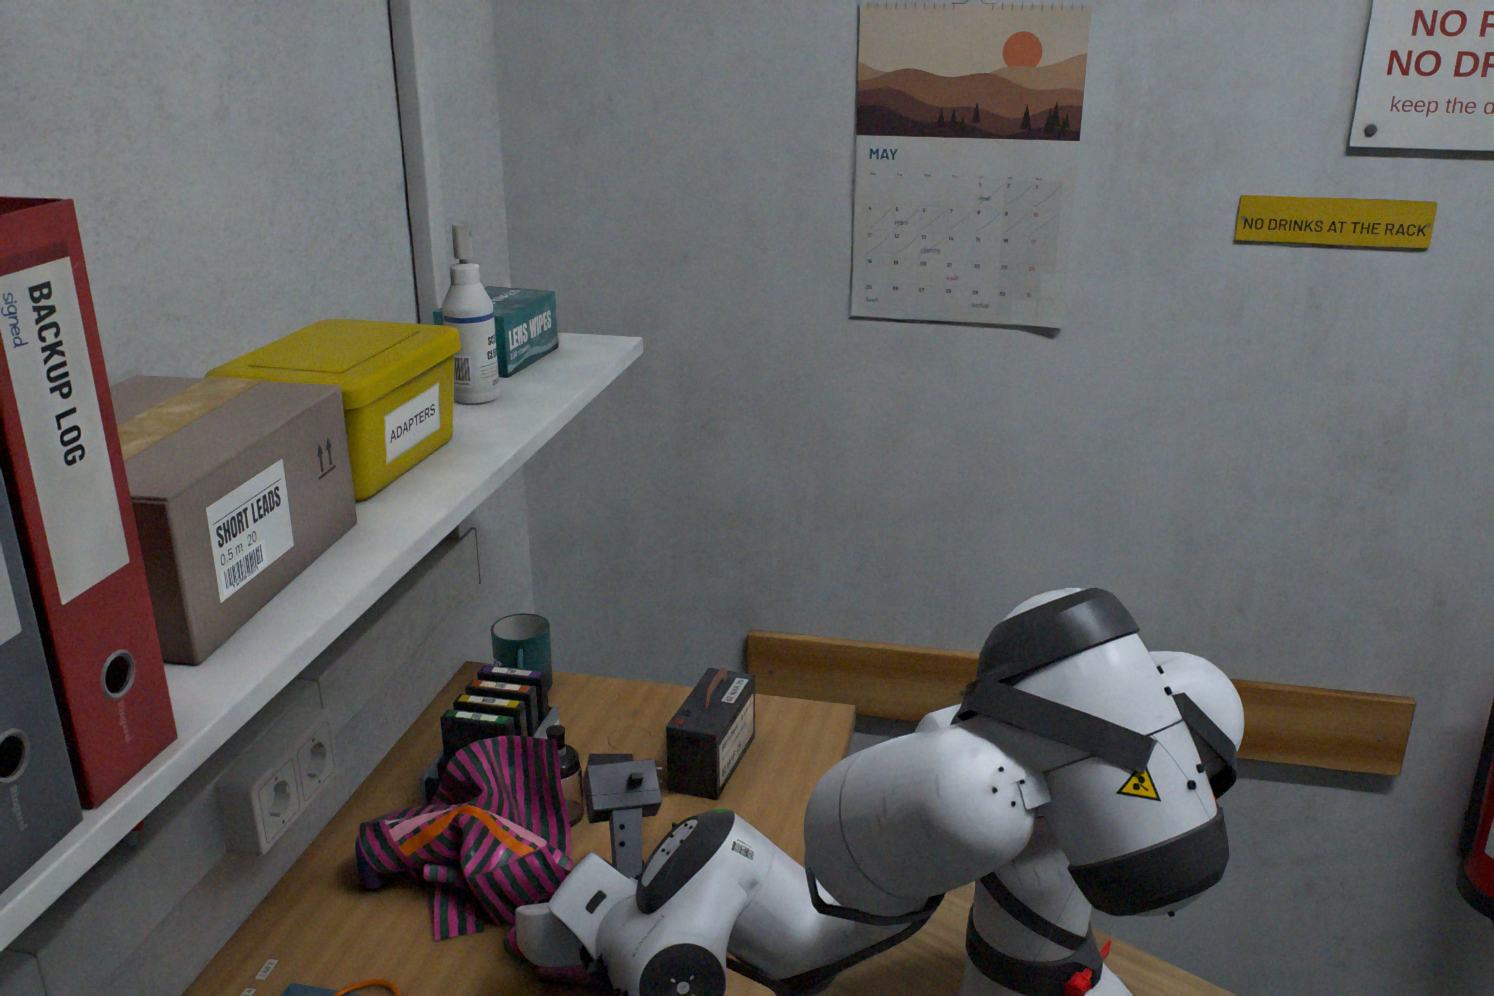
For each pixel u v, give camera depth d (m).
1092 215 1.740
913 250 1.805
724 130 1.805
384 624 1.570
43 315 0.636
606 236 1.899
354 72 1.468
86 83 1.058
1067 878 1.174
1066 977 1.208
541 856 1.356
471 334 1.326
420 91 1.560
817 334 1.885
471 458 1.207
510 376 1.445
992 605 1.984
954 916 1.471
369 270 1.539
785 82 1.763
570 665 2.194
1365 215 1.662
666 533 2.060
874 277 1.831
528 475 2.075
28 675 0.646
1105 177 1.718
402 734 1.724
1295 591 1.872
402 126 1.576
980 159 1.740
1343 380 1.748
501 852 1.405
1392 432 1.759
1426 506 1.786
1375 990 2.089
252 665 0.849
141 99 1.125
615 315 1.942
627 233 1.890
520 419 1.310
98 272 1.090
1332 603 1.866
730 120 1.798
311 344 1.158
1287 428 1.788
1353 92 1.617
